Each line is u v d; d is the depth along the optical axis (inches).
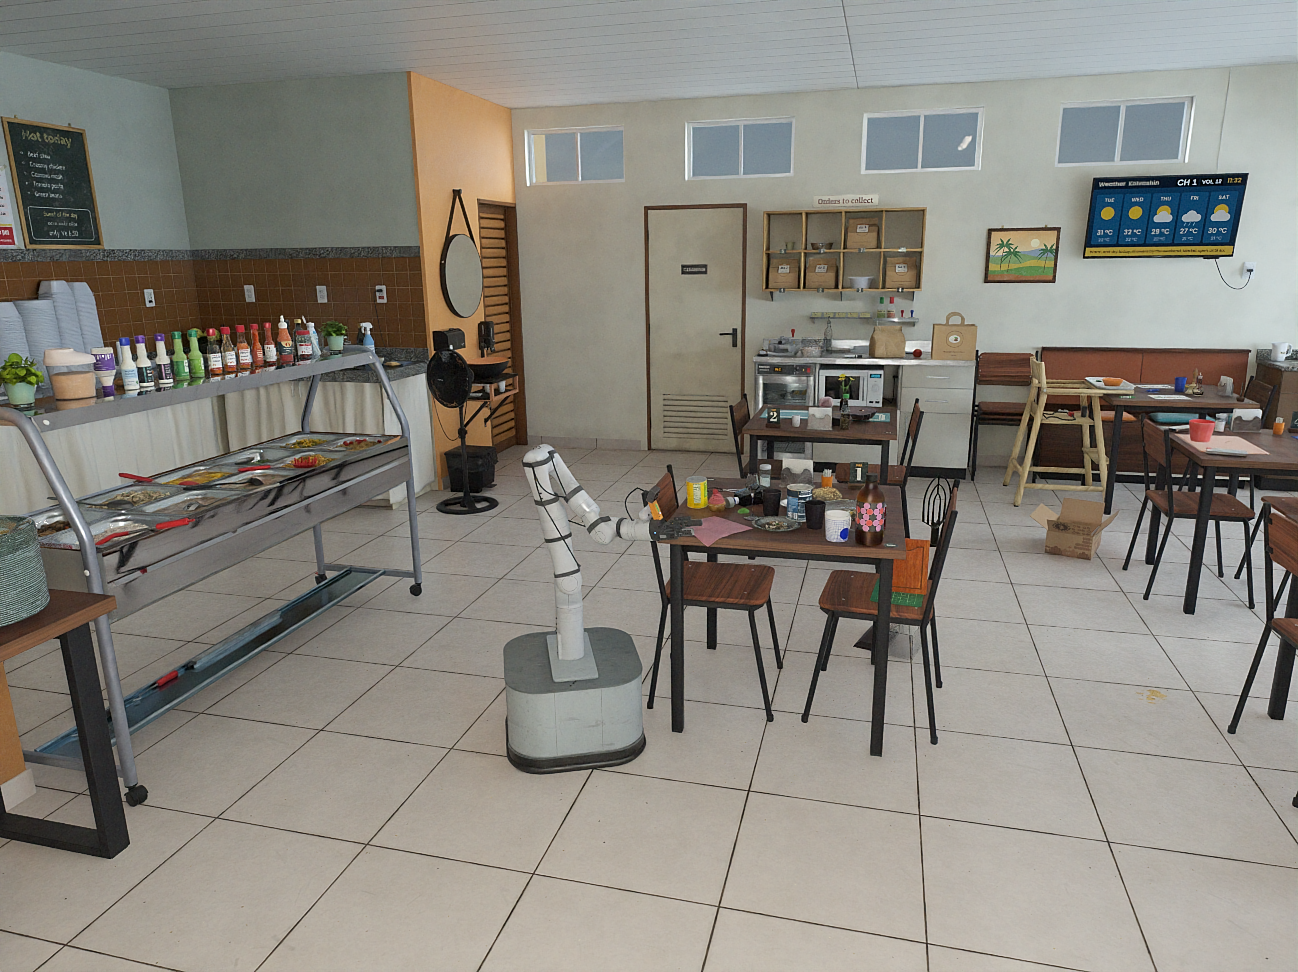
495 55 207.07
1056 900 89.33
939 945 83.72
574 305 293.06
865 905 88.98
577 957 82.84
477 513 227.45
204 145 243.47
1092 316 253.84
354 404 226.79
